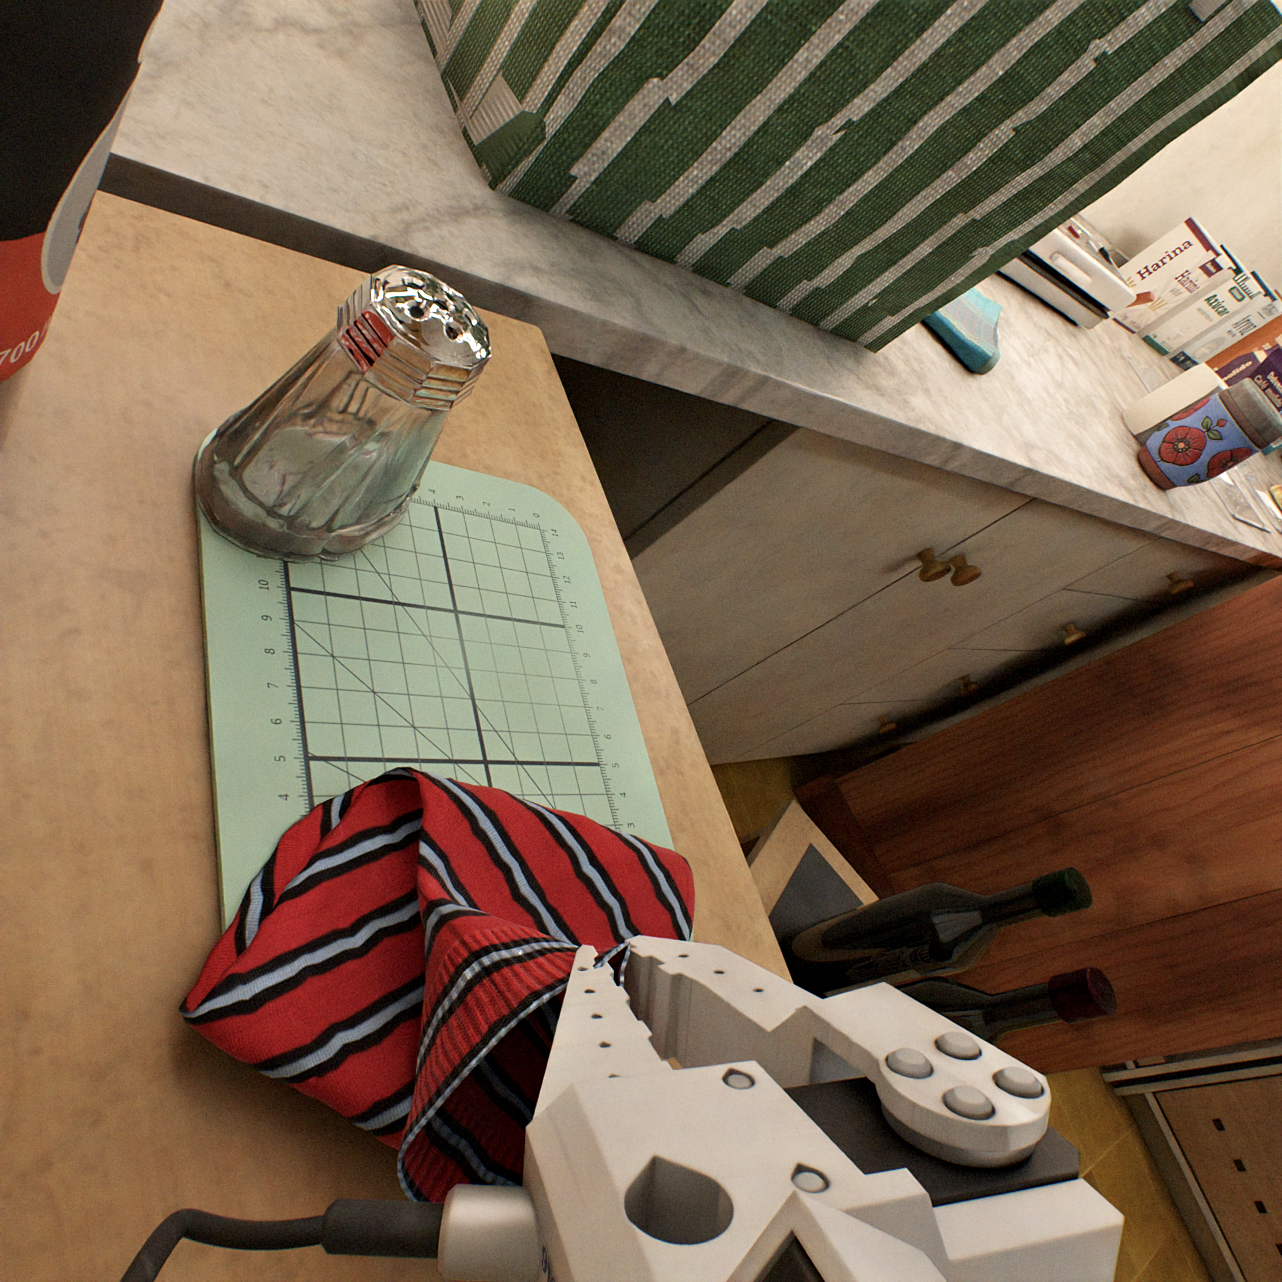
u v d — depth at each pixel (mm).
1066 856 1492
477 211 401
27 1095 159
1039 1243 105
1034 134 474
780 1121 117
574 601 310
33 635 197
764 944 289
